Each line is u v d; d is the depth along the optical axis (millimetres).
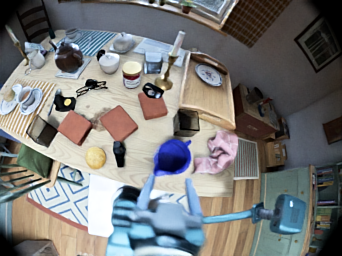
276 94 1194
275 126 1175
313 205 559
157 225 83
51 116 341
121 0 602
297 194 780
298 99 1083
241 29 634
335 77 473
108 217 403
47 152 298
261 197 1277
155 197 490
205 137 486
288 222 119
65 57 325
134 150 394
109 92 443
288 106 1283
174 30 867
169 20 780
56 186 774
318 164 786
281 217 133
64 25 742
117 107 398
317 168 727
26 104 278
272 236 808
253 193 1300
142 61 549
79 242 644
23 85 322
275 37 608
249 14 491
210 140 482
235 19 568
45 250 408
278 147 1433
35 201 626
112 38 571
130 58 538
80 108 388
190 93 539
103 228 376
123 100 447
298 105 1172
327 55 385
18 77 320
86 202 822
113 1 596
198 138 475
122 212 256
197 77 596
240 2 441
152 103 440
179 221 89
